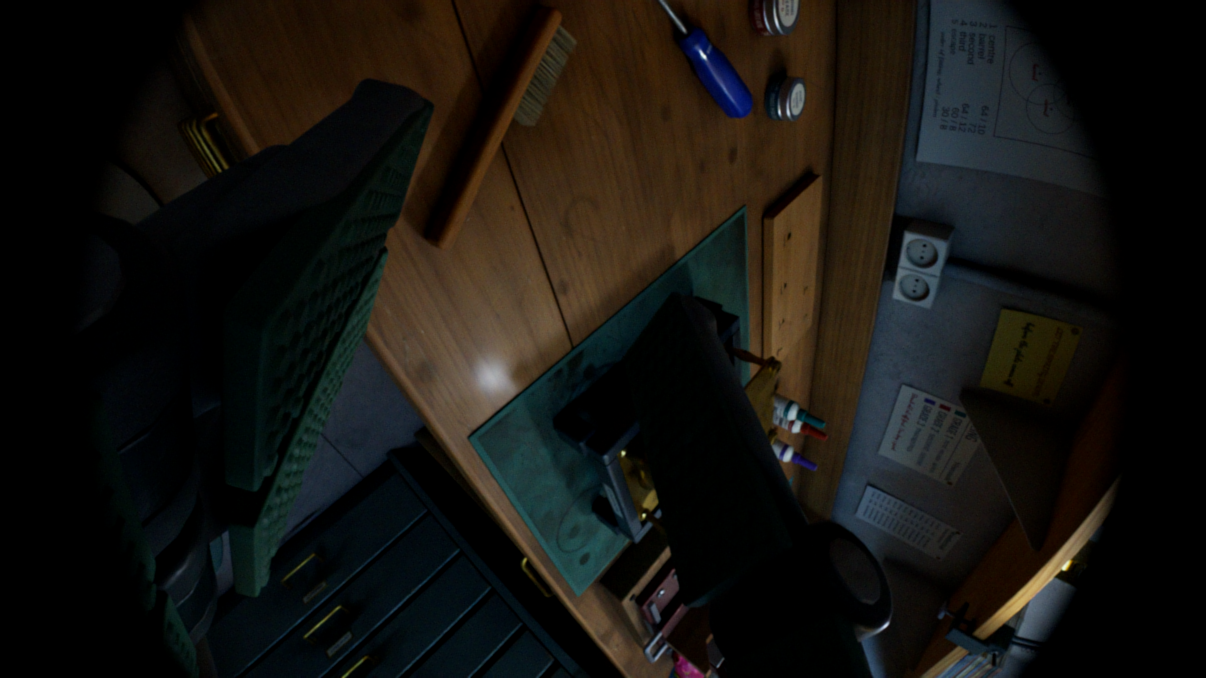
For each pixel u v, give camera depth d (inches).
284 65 7.17
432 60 8.90
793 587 2.81
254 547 2.15
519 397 13.81
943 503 33.84
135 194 27.42
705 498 3.42
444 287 10.93
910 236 22.85
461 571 39.26
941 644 30.85
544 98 10.30
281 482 2.41
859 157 22.95
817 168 23.20
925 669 31.14
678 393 4.13
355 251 2.34
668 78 13.67
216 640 37.77
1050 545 18.06
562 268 13.35
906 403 31.10
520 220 11.78
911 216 23.74
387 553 42.03
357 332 3.90
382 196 2.52
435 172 9.82
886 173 22.44
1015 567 22.41
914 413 31.10
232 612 39.92
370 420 49.09
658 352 4.61
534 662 32.56
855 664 2.34
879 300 27.54
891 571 42.06
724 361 4.08
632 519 16.68
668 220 16.03
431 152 9.60
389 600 38.43
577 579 20.12
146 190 27.93
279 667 35.19
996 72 16.94
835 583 2.68
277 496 2.31
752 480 3.11
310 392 2.68
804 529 3.08
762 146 18.70
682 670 32.43
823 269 28.70
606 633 24.76
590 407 16.45
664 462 3.97
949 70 18.29
